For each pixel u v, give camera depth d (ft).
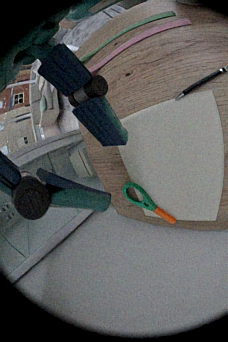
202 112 0.337
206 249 0.460
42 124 4.998
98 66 0.416
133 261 0.561
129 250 0.676
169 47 0.231
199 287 0.197
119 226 0.989
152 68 0.333
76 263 0.523
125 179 0.757
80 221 1.076
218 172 0.403
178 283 0.292
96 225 1.058
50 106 4.280
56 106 4.729
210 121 0.336
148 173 0.624
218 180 0.417
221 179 0.406
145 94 0.420
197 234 0.626
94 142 0.756
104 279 0.396
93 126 0.202
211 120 0.332
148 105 0.442
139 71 0.367
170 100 0.382
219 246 0.420
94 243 0.789
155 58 0.296
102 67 0.425
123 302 0.195
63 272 0.375
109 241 0.804
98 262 0.565
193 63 0.238
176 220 0.693
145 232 0.839
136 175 0.681
